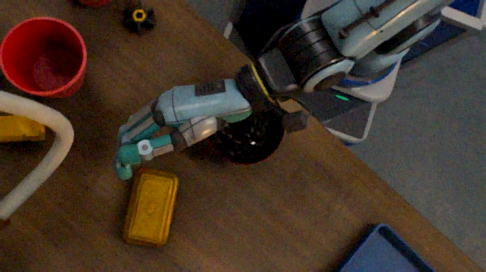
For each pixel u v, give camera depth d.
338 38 0.544
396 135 1.746
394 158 1.736
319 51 0.553
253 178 0.738
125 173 0.614
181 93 0.599
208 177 0.728
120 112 0.718
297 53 0.565
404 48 0.842
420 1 0.503
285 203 0.742
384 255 0.752
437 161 1.760
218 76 0.747
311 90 0.590
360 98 1.077
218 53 0.751
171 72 0.736
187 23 0.748
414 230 0.769
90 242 0.692
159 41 0.739
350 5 0.531
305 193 0.748
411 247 0.765
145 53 0.733
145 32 0.737
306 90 0.588
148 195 0.673
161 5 0.745
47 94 0.610
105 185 0.704
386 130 1.742
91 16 0.727
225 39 0.755
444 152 1.768
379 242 0.753
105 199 0.702
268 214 0.736
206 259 0.715
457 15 1.066
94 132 0.709
